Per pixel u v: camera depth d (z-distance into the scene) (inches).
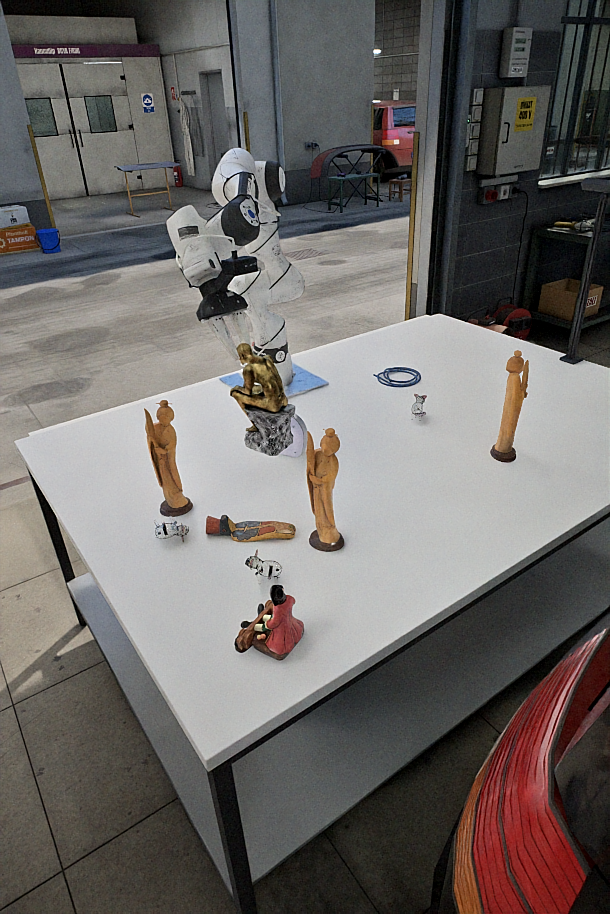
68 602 92.88
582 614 75.01
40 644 85.88
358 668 43.11
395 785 66.61
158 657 44.01
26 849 62.34
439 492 60.53
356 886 58.30
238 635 43.84
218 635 45.59
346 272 254.80
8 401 156.63
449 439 69.52
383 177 491.43
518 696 75.68
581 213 179.35
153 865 60.59
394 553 52.86
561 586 79.29
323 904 57.12
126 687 68.24
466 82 129.89
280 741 61.85
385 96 660.42
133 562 53.14
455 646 71.48
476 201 153.09
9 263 292.71
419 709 64.43
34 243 312.90
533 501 58.64
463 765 68.28
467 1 124.80
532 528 55.10
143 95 479.89
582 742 19.83
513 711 73.90
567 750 21.15
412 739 61.49
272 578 50.72
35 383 166.18
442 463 65.16
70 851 62.01
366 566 51.56
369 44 395.07
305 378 84.89
